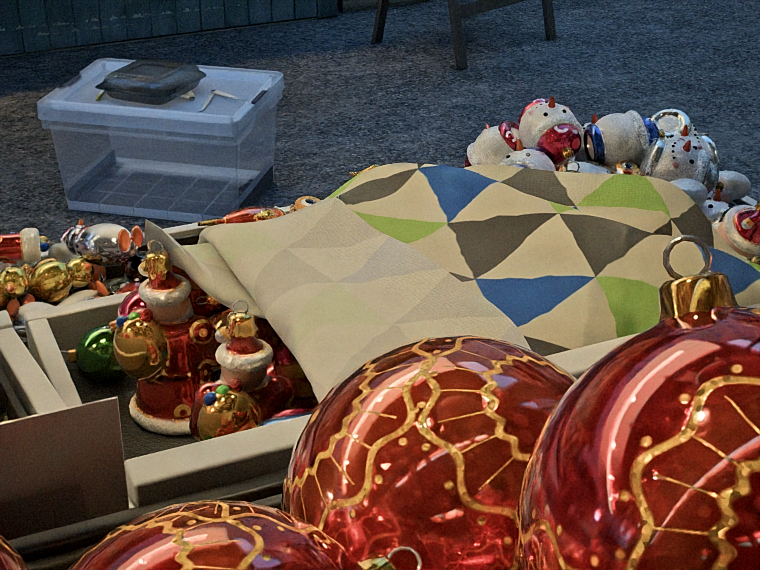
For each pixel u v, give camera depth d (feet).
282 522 0.710
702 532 0.438
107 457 0.948
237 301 1.508
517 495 0.784
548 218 1.621
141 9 15.151
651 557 0.446
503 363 0.849
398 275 1.553
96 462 0.946
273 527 0.698
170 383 1.713
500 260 1.606
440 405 0.812
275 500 0.996
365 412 0.830
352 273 1.585
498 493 0.782
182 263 1.656
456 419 0.804
